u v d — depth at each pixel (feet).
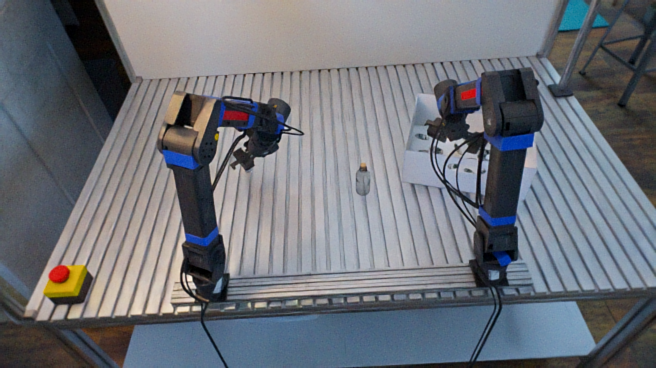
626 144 7.678
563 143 4.243
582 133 4.327
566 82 4.678
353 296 3.223
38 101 5.400
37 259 5.037
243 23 4.874
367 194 3.910
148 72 5.281
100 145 6.843
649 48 7.662
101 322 3.285
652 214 3.620
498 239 2.923
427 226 3.638
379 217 3.776
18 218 4.853
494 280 3.122
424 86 4.991
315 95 4.970
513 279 3.201
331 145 4.379
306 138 4.469
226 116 2.712
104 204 3.974
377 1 4.748
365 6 4.783
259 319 4.855
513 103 2.545
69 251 3.634
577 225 3.625
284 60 5.225
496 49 5.224
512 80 2.615
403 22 4.933
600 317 5.571
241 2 4.703
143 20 4.813
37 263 5.031
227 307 3.218
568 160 4.127
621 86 8.814
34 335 5.758
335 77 5.198
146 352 4.741
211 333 4.851
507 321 4.791
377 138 4.421
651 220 3.590
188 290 3.268
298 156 4.292
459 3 4.799
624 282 3.214
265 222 3.746
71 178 5.876
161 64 5.209
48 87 5.633
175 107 2.510
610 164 4.060
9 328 5.844
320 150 4.336
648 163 7.346
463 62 5.288
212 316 3.376
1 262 4.481
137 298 3.305
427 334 4.731
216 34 4.958
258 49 5.110
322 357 4.613
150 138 4.582
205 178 2.653
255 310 3.242
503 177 2.694
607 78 9.020
